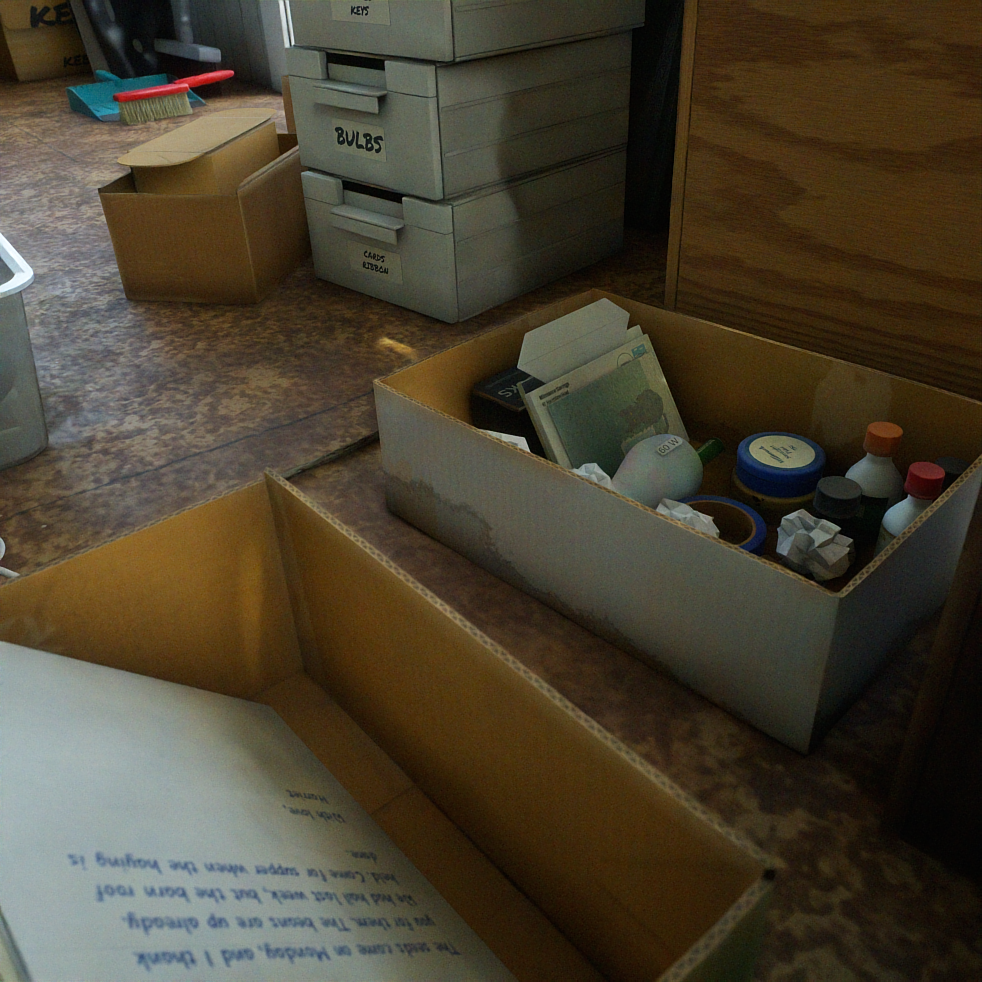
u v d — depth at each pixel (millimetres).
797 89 623
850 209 632
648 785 306
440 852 443
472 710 392
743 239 698
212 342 981
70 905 268
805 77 616
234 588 493
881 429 610
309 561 473
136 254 1061
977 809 407
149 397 877
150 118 2001
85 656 450
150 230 1041
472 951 388
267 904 330
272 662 531
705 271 733
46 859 281
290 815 408
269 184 1073
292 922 328
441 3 831
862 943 404
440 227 943
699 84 670
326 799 448
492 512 599
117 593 447
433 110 890
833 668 464
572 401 685
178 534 456
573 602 576
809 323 689
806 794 471
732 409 726
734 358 705
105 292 1120
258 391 880
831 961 398
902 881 428
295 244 1156
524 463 555
